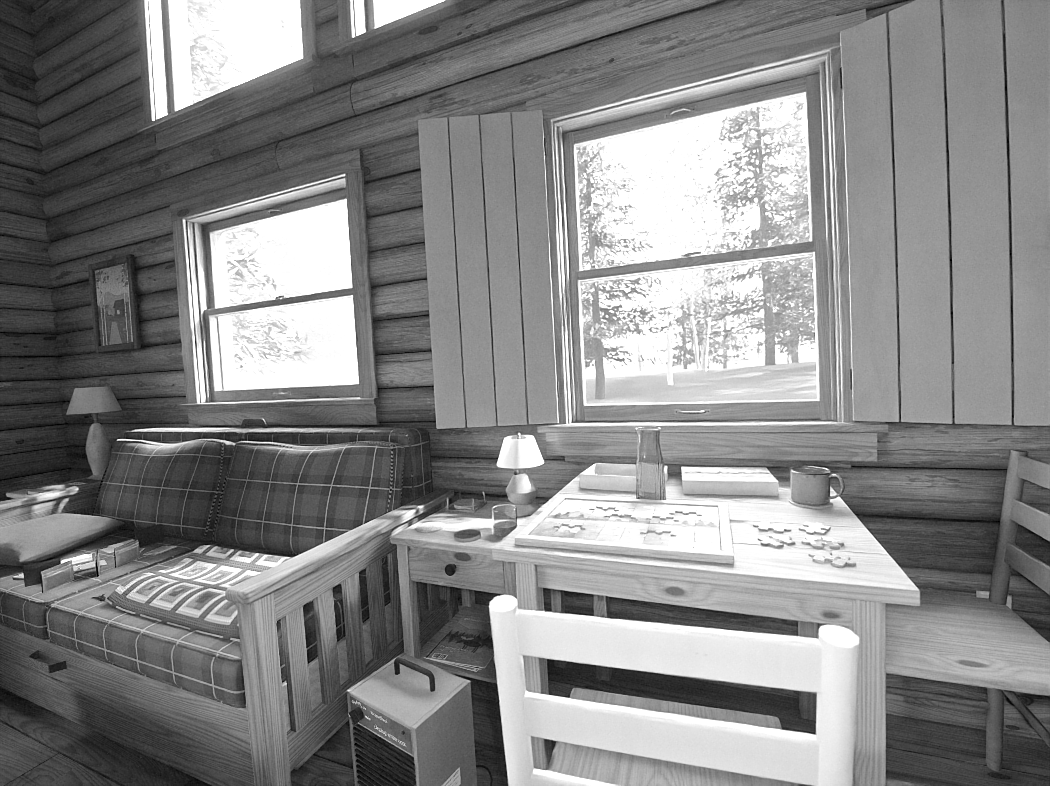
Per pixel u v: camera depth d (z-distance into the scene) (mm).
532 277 1694
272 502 1877
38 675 1573
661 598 954
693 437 1597
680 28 1552
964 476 1353
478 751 1386
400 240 2032
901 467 1432
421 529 1561
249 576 1548
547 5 1720
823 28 1381
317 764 1364
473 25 1835
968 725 1351
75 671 1475
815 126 1499
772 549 945
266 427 2214
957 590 1367
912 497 1390
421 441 1884
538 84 1753
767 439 1512
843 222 1396
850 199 1337
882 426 1366
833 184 1415
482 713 1542
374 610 1523
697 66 1517
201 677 1201
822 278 1485
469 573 1440
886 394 1313
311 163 2144
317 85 2145
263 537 1863
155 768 1369
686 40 1553
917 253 1246
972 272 1176
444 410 1729
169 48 2617
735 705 1510
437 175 1691
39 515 2230
